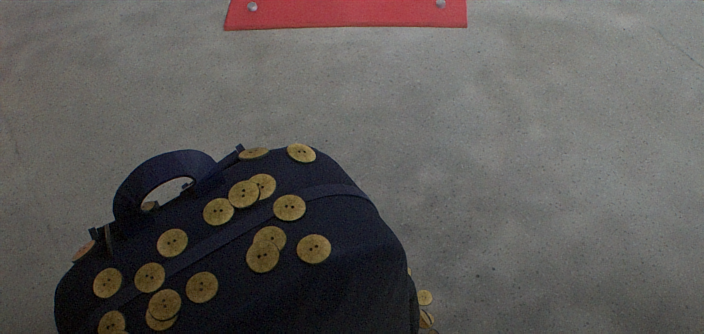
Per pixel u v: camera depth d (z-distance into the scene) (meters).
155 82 1.011
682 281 0.817
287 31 1.042
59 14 1.111
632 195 0.875
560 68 0.979
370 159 0.918
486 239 0.855
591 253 0.840
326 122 0.951
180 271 0.414
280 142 0.940
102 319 0.405
